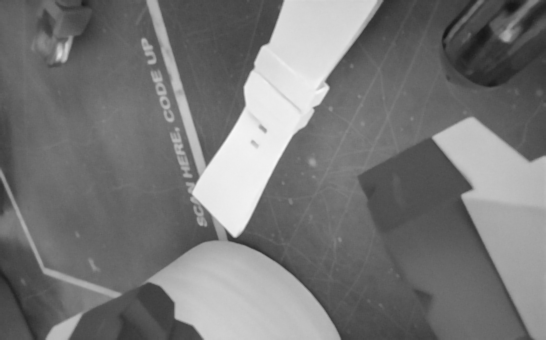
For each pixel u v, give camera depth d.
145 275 0.262
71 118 0.243
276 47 0.145
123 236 0.259
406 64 0.130
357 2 0.123
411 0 0.123
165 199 0.222
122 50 0.198
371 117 0.143
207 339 0.161
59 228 0.304
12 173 0.313
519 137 0.120
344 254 0.170
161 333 0.065
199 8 0.165
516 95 0.117
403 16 0.125
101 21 0.199
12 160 0.305
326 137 0.155
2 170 0.321
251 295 0.178
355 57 0.138
